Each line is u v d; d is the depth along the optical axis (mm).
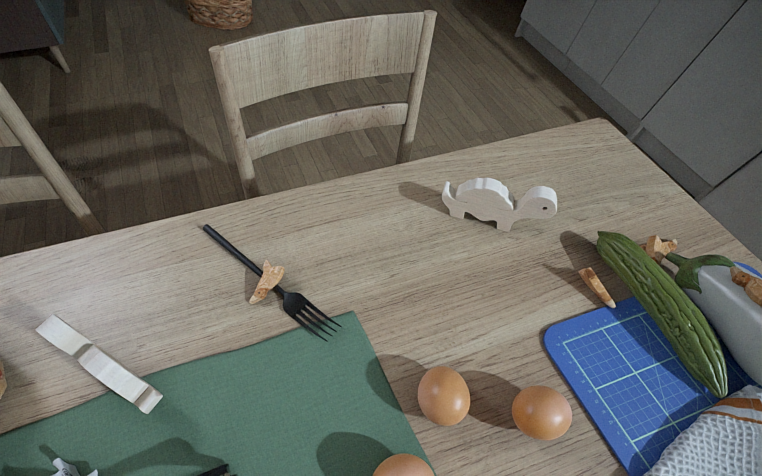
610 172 510
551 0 1827
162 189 1447
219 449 321
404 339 378
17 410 332
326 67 635
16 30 1580
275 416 336
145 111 1677
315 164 1544
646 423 341
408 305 398
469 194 424
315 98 1765
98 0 2157
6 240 1305
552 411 301
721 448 320
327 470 316
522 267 427
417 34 634
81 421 328
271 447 323
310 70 628
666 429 339
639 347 378
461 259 430
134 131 1610
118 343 366
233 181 1481
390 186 484
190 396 342
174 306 388
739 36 1229
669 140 1498
